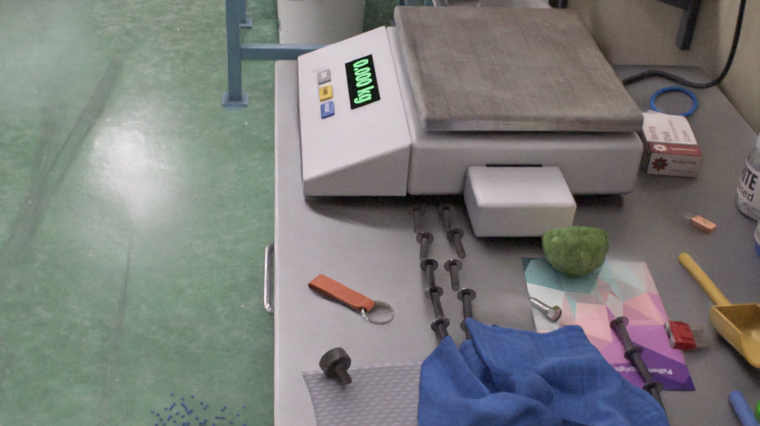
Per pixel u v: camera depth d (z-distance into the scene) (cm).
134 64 321.7
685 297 91.6
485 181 97.6
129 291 224.1
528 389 75.5
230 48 292.3
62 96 300.7
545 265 94.5
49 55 323.9
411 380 80.3
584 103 101.1
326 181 100.0
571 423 74.6
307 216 99.5
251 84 314.2
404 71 111.9
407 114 103.6
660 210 104.0
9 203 251.1
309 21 308.7
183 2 367.6
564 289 91.5
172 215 250.4
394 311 87.7
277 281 90.5
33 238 239.1
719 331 85.6
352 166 99.2
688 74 132.8
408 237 97.4
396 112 104.2
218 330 214.5
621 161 101.6
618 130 100.1
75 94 302.2
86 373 201.3
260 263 235.5
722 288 93.1
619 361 83.6
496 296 90.3
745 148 116.3
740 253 98.1
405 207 101.9
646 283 93.0
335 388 79.1
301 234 96.8
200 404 195.7
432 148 98.8
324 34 311.2
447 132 100.5
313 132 106.9
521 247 97.0
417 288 90.6
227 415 193.7
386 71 112.5
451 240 97.1
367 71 114.0
